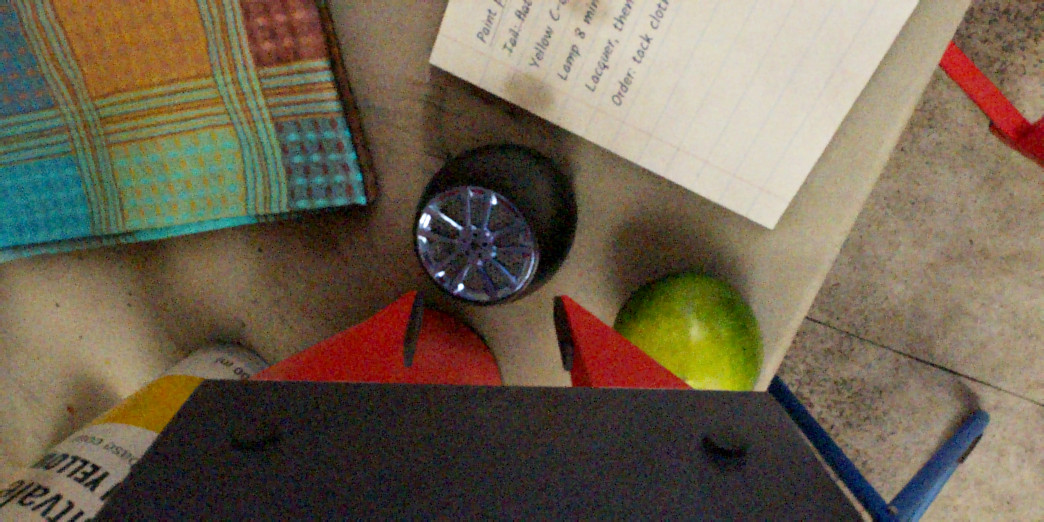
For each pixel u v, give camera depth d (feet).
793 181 0.841
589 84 0.866
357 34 0.946
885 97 0.799
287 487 0.282
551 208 0.818
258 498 0.275
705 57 0.818
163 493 0.275
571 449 0.318
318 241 1.087
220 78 0.974
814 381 4.080
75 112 1.086
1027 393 3.772
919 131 3.452
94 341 1.309
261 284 1.150
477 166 0.811
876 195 3.615
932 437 4.008
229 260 1.150
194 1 0.953
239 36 0.945
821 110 0.804
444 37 0.894
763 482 0.302
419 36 0.923
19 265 1.290
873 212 3.649
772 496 0.293
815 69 0.790
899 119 0.805
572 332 0.559
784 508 0.286
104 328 1.289
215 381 0.358
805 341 4.006
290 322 1.162
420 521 0.267
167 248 1.177
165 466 0.291
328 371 0.458
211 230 1.137
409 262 1.056
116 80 1.029
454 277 0.851
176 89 1.005
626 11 0.823
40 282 1.291
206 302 1.197
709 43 0.811
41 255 1.265
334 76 0.948
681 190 0.903
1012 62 3.241
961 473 4.039
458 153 0.969
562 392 0.366
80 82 1.055
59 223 1.159
